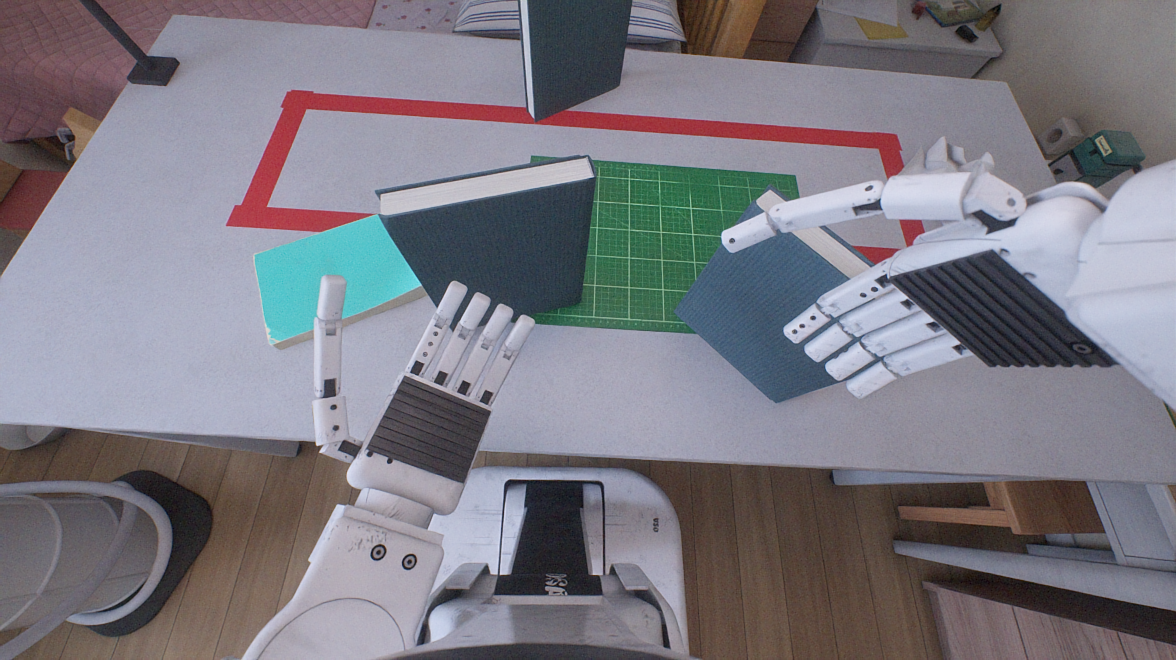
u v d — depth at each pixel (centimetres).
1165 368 12.1
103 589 92.8
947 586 108.6
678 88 78.7
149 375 53.6
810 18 150.5
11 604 76.4
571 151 71.4
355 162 68.2
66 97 109.0
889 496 123.9
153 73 72.0
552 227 41.1
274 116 71.1
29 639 63.9
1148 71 105.1
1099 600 97.0
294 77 74.8
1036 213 16.5
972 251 18.9
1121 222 13.8
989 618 95.0
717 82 79.9
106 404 51.9
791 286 39.1
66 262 59.0
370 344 56.7
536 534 64.5
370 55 77.9
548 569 53.0
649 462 124.2
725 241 26.0
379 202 65.5
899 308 25.5
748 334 49.8
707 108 77.1
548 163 36.9
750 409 55.9
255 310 57.7
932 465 54.3
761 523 119.4
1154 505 64.5
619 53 71.3
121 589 97.4
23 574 77.1
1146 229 13.1
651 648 18.6
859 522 120.8
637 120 75.0
